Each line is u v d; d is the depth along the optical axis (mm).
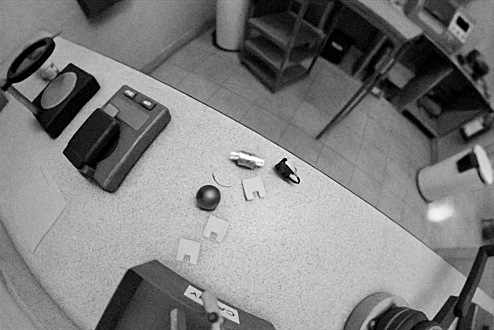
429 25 869
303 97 1572
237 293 291
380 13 557
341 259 331
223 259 308
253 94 1505
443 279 335
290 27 1197
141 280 269
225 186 350
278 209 349
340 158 1417
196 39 1683
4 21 304
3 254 186
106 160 290
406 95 1688
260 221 338
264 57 1331
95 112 275
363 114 1628
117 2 726
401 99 1777
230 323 204
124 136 309
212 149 371
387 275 328
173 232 311
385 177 1428
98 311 237
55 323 178
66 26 596
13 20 336
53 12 481
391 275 329
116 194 316
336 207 365
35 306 171
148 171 340
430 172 1324
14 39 386
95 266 266
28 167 293
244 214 339
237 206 342
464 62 904
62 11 519
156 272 236
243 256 314
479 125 947
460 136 1272
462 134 1140
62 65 403
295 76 1564
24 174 286
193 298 225
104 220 297
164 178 340
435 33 883
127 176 330
